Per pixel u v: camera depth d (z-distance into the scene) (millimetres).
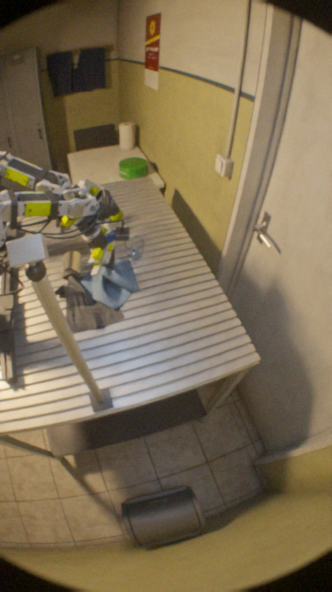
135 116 2025
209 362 799
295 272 938
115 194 1327
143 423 1306
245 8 460
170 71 1154
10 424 642
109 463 1348
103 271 904
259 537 581
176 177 1550
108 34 1766
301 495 819
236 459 1373
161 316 894
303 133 678
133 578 495
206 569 465
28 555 774
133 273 932
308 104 600
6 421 656
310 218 789
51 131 2473
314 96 562
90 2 1379
